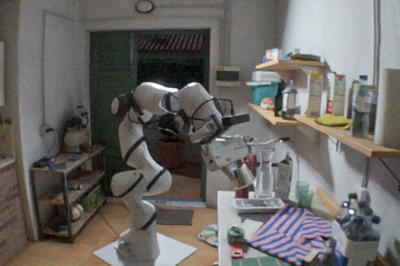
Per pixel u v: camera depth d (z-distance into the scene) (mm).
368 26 1105
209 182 3529
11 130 2330
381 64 1021
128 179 1139
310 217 1307
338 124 1108
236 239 1111
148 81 6158
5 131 2336
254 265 977
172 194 3985
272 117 1887
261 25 3174
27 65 2380
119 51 3532
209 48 3422
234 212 1418
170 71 5976
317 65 1634
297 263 956
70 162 2721
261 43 3211
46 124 2789
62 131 3135
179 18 3212
